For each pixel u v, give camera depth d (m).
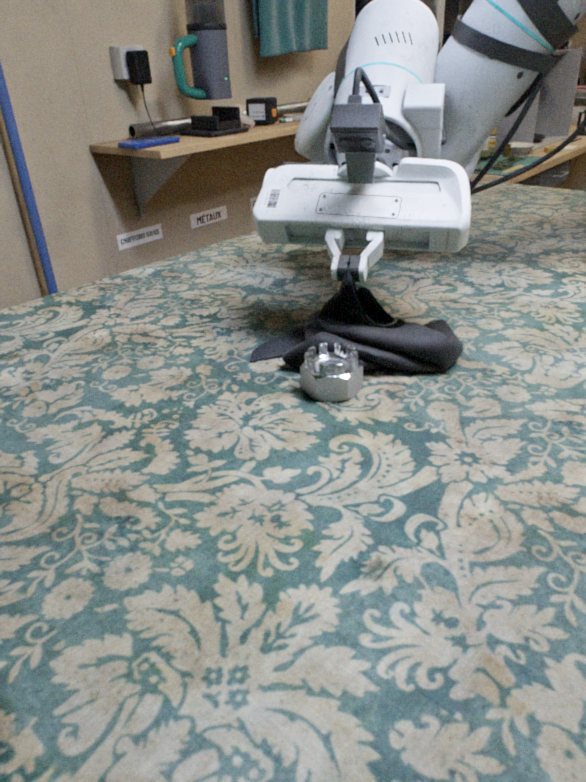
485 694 0.268
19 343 0.627
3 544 0.365
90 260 1.563
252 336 0.618
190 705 0.269
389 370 0.540
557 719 0.257
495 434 0.445
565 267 0.764
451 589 0.320
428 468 0.413
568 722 0.255
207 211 1.821
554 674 0.275
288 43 1.744
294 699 0.269
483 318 0.634
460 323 0.625
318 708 0.265
